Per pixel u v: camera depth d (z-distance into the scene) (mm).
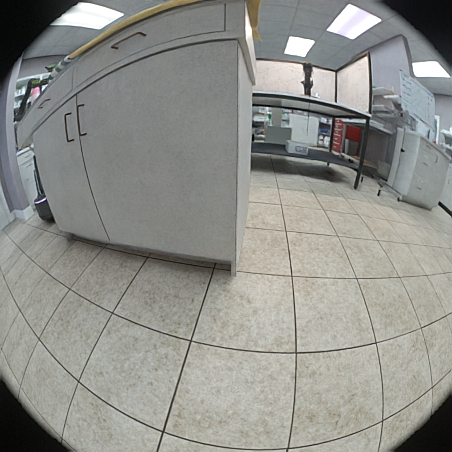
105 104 326
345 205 1192
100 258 702
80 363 285
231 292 594
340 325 449
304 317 496
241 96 357
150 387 298
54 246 745
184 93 312
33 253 658
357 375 288
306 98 1173
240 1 131
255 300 565
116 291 561
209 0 130
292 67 1640
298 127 4147
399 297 478
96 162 442
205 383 332
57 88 249
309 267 683
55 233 868
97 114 344
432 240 780
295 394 291
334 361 350
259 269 684
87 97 304
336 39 1364
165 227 547
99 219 589
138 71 272
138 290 578
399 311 424
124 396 251
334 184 1605
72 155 432
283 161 2313
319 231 899
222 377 349
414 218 1085
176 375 343
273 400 284
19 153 810
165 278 637
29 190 1169
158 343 420
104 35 149
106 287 568
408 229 919
